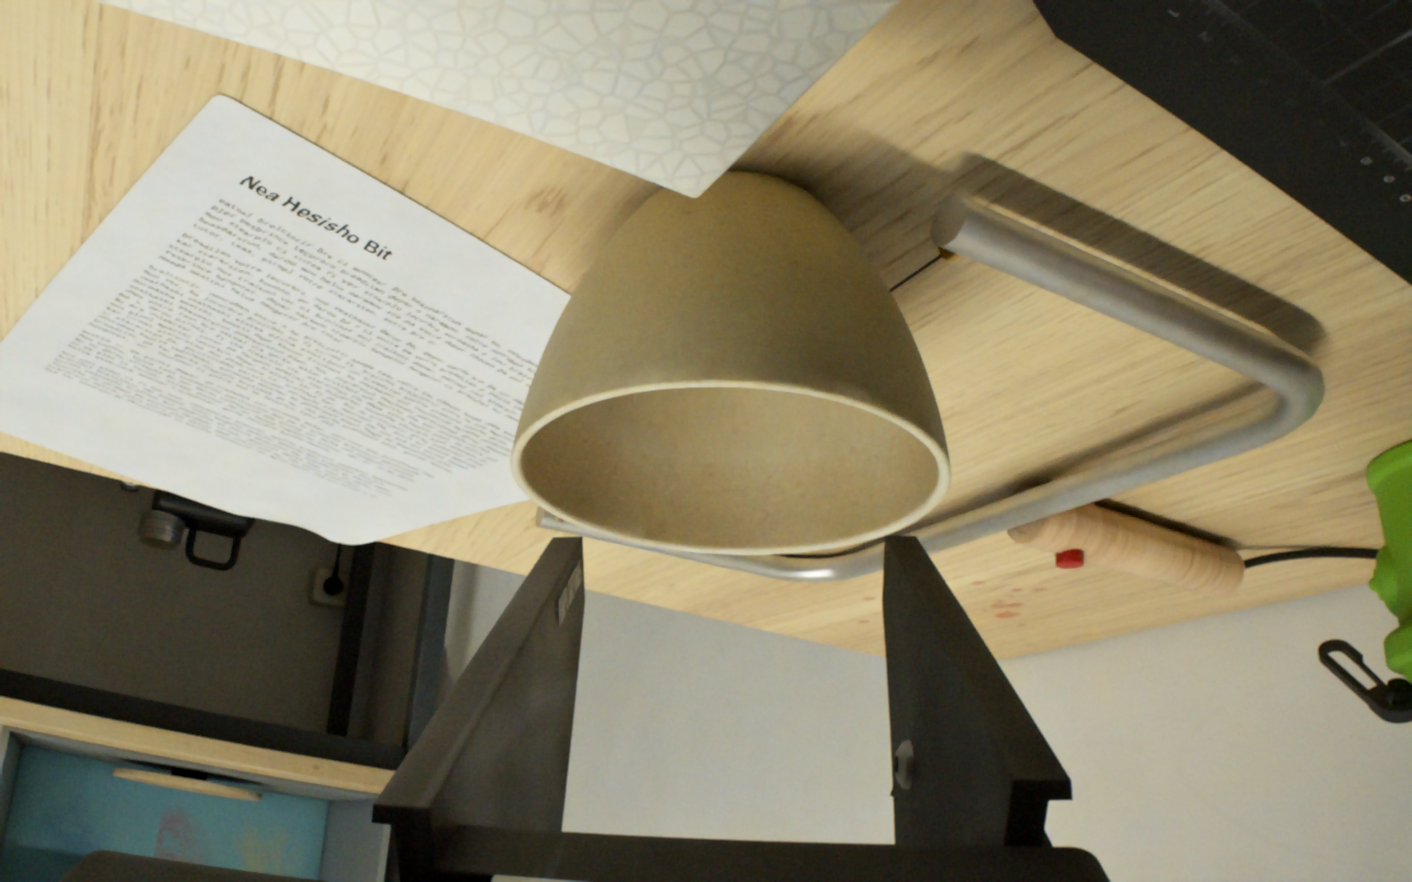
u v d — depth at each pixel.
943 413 0.320
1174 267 0.227
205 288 0.307
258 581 2.060
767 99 0.126
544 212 0.252
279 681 2.023
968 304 0.259
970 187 0.215
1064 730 0.560
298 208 0.262
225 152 0.241
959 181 0.214
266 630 2.040
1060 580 0.457
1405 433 0.279
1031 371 0.286
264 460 0.442
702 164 0.140
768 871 0.071
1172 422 0.299
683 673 0.991
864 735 0.728
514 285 0.285
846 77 0.191
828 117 0.203
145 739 1.314
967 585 0.482
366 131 0.230
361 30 0.124
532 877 0.074
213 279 0.301
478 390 0.352
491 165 0.237
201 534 2.042
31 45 0.210
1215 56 0.163
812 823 0.758
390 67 0.130
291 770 1.374
